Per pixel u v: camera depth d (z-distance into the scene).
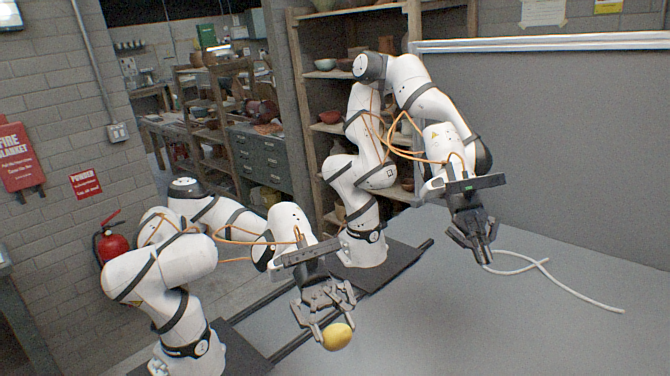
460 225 0.883
